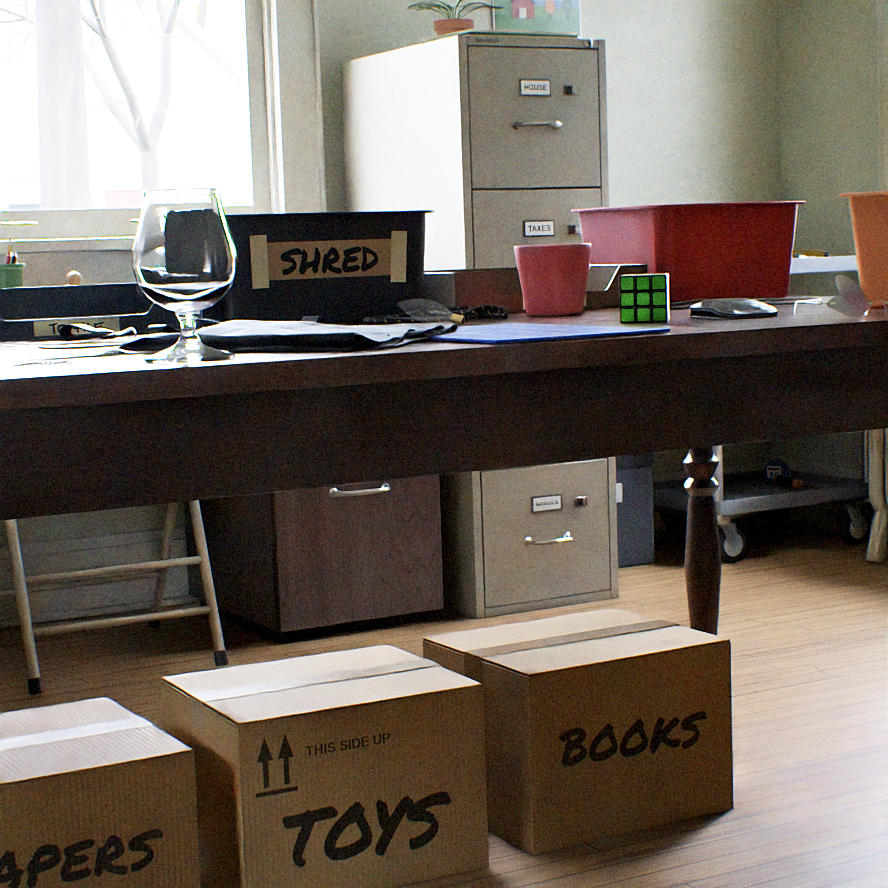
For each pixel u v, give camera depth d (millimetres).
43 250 4176
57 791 2189
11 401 1567
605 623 2837
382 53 4327
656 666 2634
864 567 4629
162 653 3909
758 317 2195
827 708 3277
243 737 2320
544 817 2554
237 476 1745
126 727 2384
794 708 3285
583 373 1931
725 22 5144
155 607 4134
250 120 4506
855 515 4935
